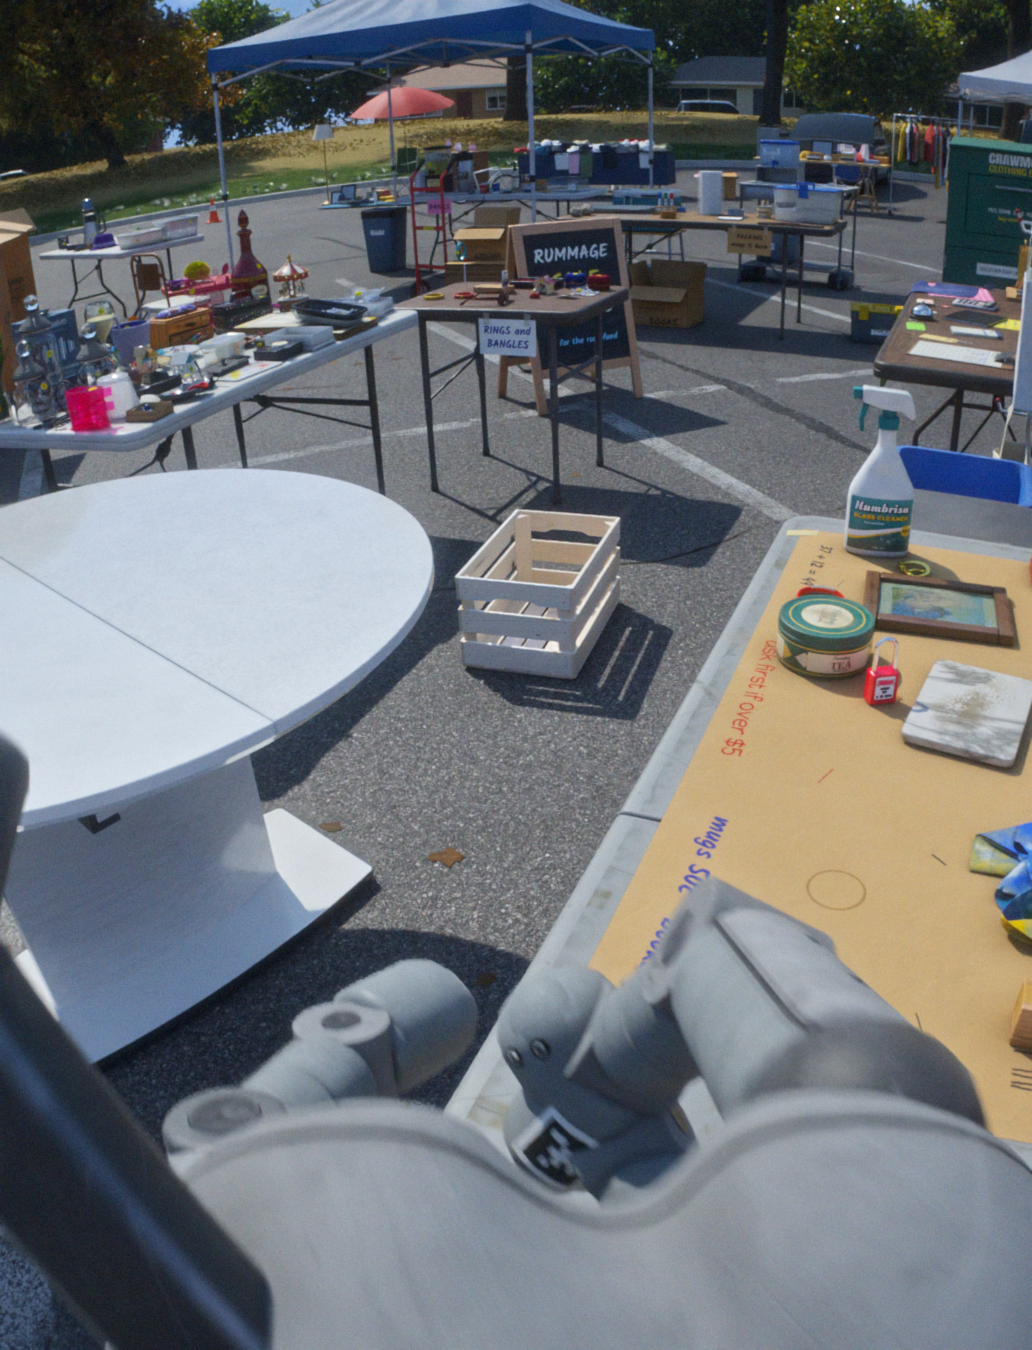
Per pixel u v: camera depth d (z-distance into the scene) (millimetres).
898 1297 63
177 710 1245
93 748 1177
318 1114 82
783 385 5393
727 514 3788
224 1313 60
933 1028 824
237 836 1960
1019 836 1003
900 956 897
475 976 1896
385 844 2228
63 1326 1263
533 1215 76
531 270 4707
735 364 5803
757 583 1550
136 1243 59
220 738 1189
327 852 2155
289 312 3456
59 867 1653
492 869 2152
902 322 3317
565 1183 187
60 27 25959
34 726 1223
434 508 3912
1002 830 1017
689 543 3562
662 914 956
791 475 4150
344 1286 65
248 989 1867
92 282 11366
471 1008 222
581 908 967
